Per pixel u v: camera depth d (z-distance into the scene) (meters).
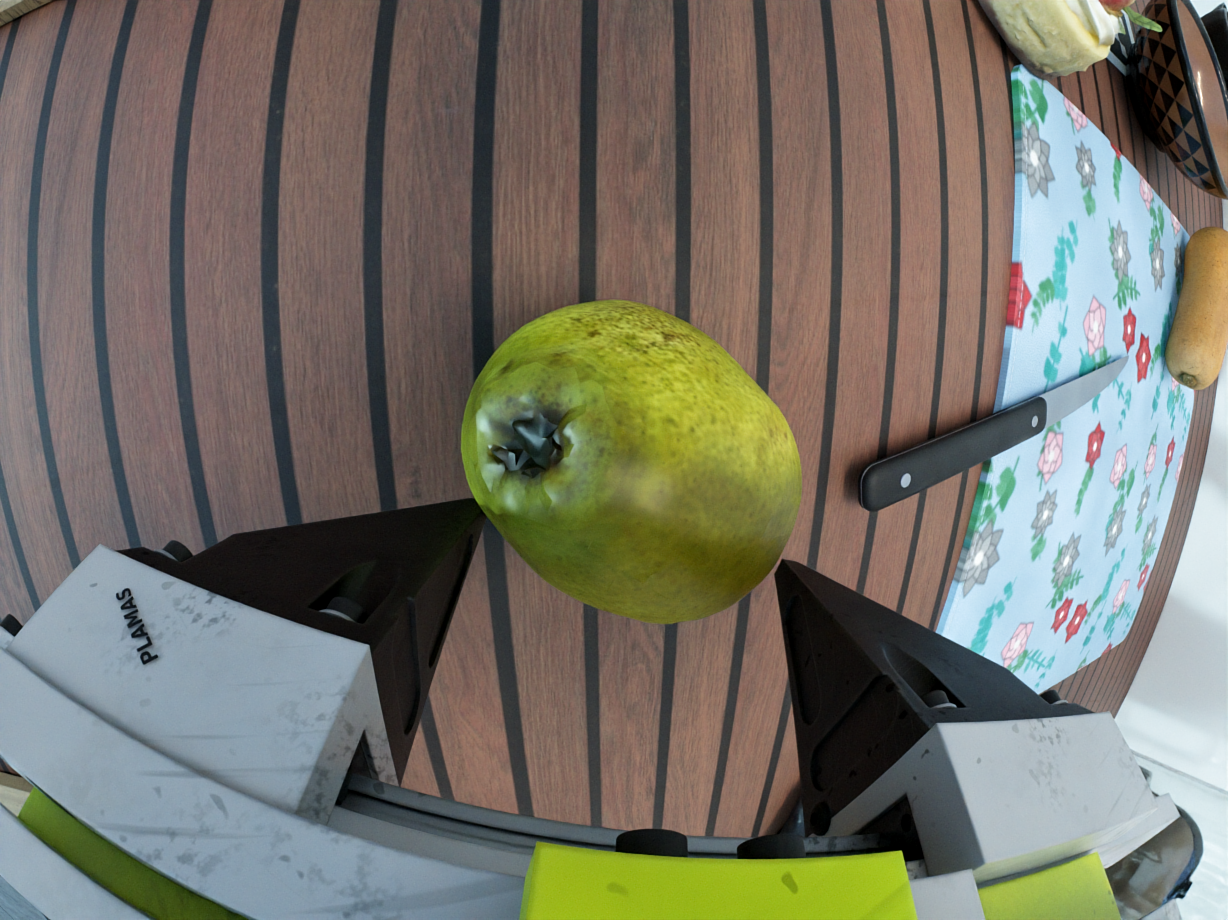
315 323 0.119
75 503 0.105
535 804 0.177
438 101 0.114
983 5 0.145
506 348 0.091
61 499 0.103
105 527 0.110
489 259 0.129
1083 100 0.181
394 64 0.107
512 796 0.173
